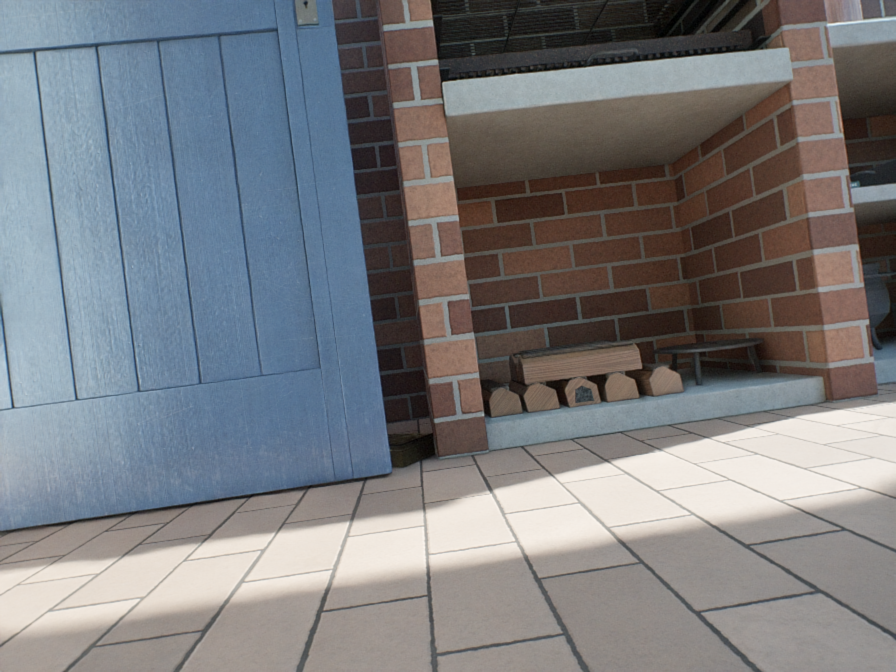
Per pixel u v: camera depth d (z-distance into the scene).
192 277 1.102
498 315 1.826
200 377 1.104
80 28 1.082
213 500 1.119
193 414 1.088
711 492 0.780
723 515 0.689
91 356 1.082
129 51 1.099
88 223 1.086
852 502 0.675
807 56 1.281
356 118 1.920
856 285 1.280
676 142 1.628
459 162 1.555
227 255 1.109
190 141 1.106
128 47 1.099
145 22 1.093
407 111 1.228
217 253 1.107
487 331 1.823
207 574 0.716
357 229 1.123
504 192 1.832
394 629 0.516
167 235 1.099
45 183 1.080
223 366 1.104
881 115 2.011
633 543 0.641
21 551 0.928
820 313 1.279
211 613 0.600
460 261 1.230
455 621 0.517
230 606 0.611
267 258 1.116
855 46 1.403
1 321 1.069
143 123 1.099
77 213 1.085
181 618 0.597
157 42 1.105
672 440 1.122
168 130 1.104
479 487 0.962
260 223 1.116
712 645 0.428
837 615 0.445
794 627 0.437
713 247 1.685
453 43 1.826
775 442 1.001
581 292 1.842
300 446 1.105
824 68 1.283
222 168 1.111
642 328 1.852
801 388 1.290
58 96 1.085
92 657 0.535
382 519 0.853
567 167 1.744
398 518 0.848
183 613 0.609
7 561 0.882
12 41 1.070
